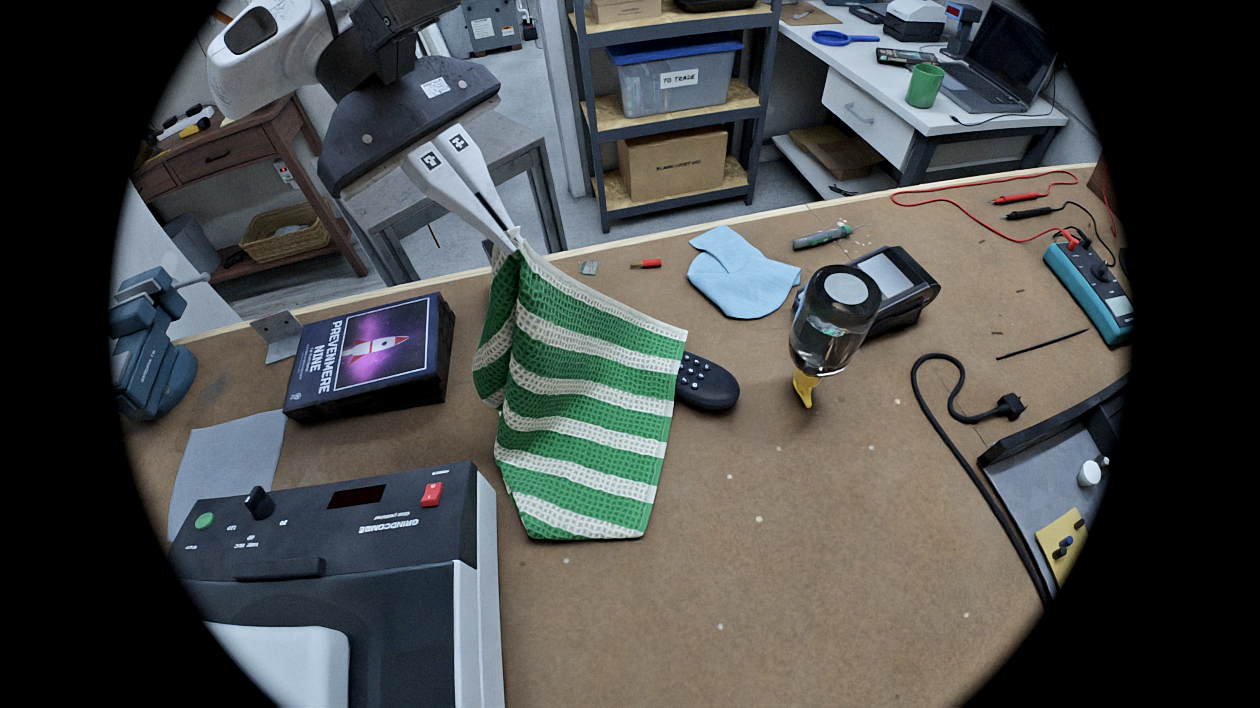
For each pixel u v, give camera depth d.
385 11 0.190
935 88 1.055
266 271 2.141
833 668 0.326
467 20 3.588
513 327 0.376
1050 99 1.138
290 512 0.348
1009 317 0.533
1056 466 0.397
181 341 0.619
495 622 0.349
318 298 1.973
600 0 1.439
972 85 1.158
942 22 1.388
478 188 0.297
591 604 0.375
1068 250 0.555
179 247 1.720
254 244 1.894
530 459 0.455
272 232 2.008
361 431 0.500
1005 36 1.103
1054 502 0.374
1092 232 0.627
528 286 0.333
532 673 0.342
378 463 0.473
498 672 0.326
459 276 0.656
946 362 0.500
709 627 0.357
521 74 3.471
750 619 0.358
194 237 1.769
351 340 0.535
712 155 1.939
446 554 0.309
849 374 0.502
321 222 1.881
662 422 0.478
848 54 1.362
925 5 1.332
